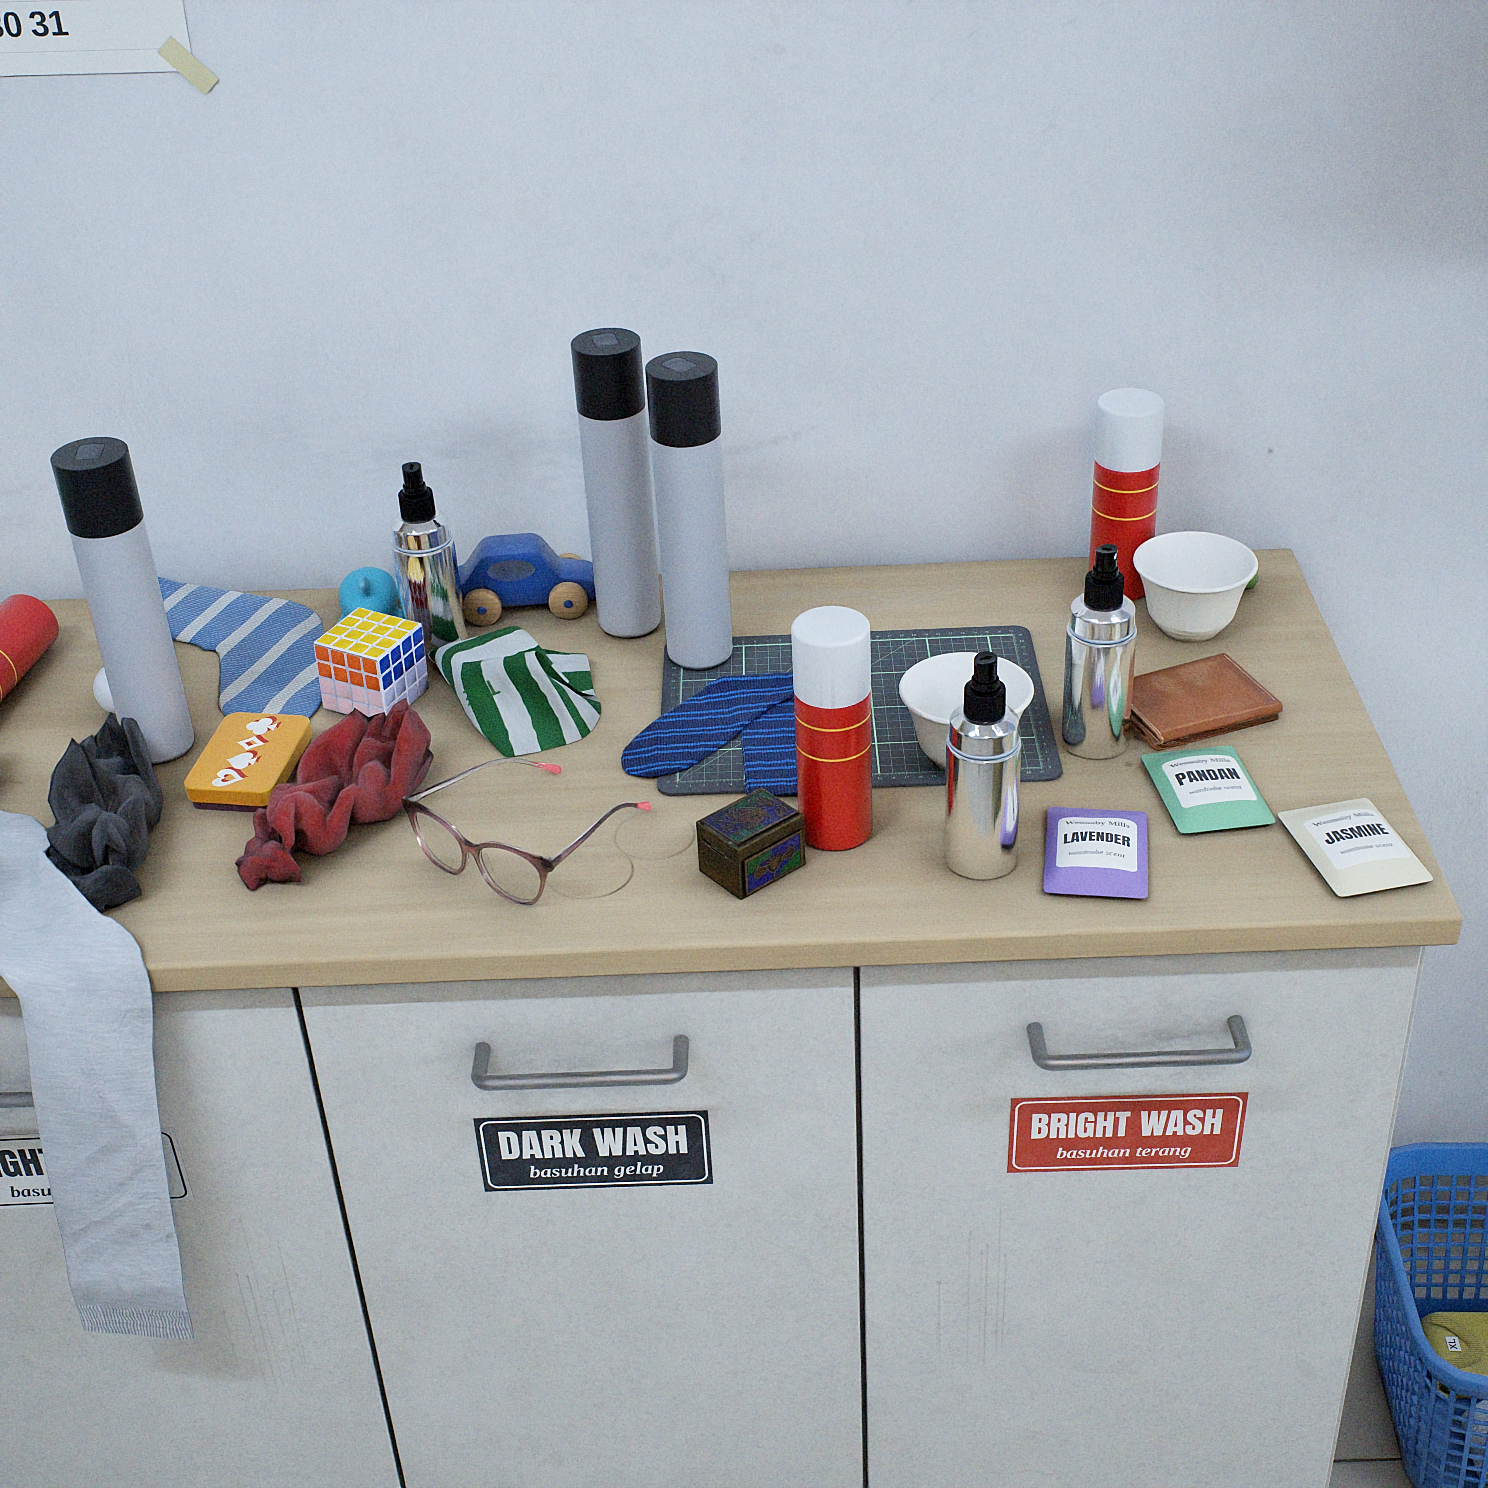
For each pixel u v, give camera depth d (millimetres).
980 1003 1433
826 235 1650
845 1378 1654
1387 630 1857
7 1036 1448
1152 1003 1433
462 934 1403
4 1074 1468
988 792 1382
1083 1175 1527
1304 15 1555
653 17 1555
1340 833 1424
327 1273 1584
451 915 1420
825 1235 1562
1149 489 1673
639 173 1622
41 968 1389
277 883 1460
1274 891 1400
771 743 1566
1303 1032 1449
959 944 1381
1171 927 1376
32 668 1721
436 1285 1592
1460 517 1793
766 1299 1602
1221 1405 1674
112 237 1650
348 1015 1438
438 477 1769
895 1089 1478
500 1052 1458
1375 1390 2092
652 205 1636
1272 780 1507
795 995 1429
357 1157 1515
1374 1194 1539
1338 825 1432
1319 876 1412
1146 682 1594
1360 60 1574
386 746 1523
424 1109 1488
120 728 1538
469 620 1738
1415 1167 2063
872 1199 1541
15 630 1680
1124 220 1644
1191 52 1570
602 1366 1646
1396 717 1909
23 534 1799
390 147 1610
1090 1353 1638
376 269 1665
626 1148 1510
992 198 1633
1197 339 1700
